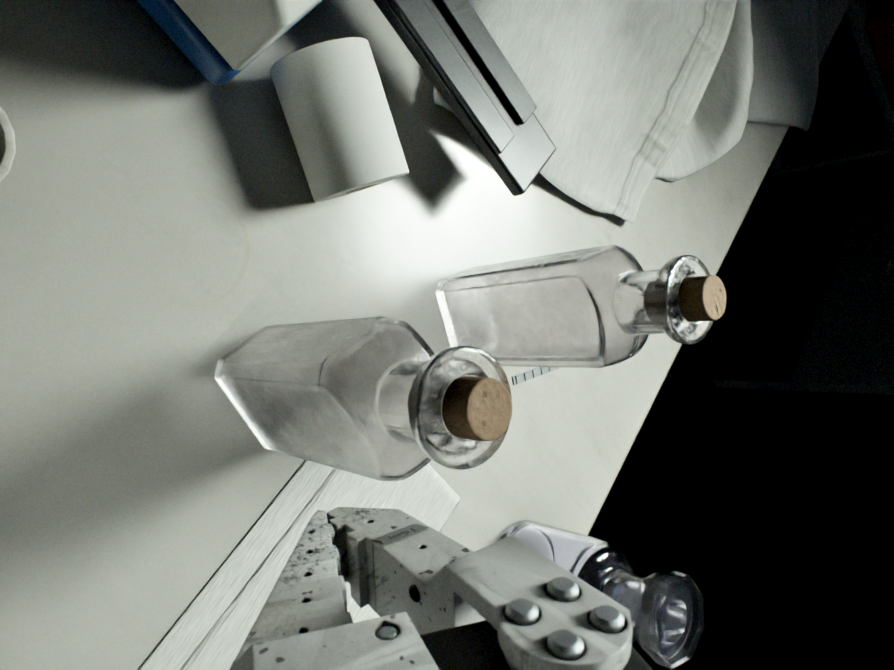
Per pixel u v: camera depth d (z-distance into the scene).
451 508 0.343
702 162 0.477
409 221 0.333
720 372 2.134
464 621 0.126
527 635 0.106
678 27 0.421
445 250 0.347
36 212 0.234
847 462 2.785
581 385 0.409
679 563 2.016
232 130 0.278
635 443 1.900
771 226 2.437
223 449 0.272
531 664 0.102
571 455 0.402
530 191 0.387
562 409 0.398
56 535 0.235
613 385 0.429
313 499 0.294
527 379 0.379
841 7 0.670
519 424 0.376
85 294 0.243
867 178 2.351
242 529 0.276
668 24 0.419
